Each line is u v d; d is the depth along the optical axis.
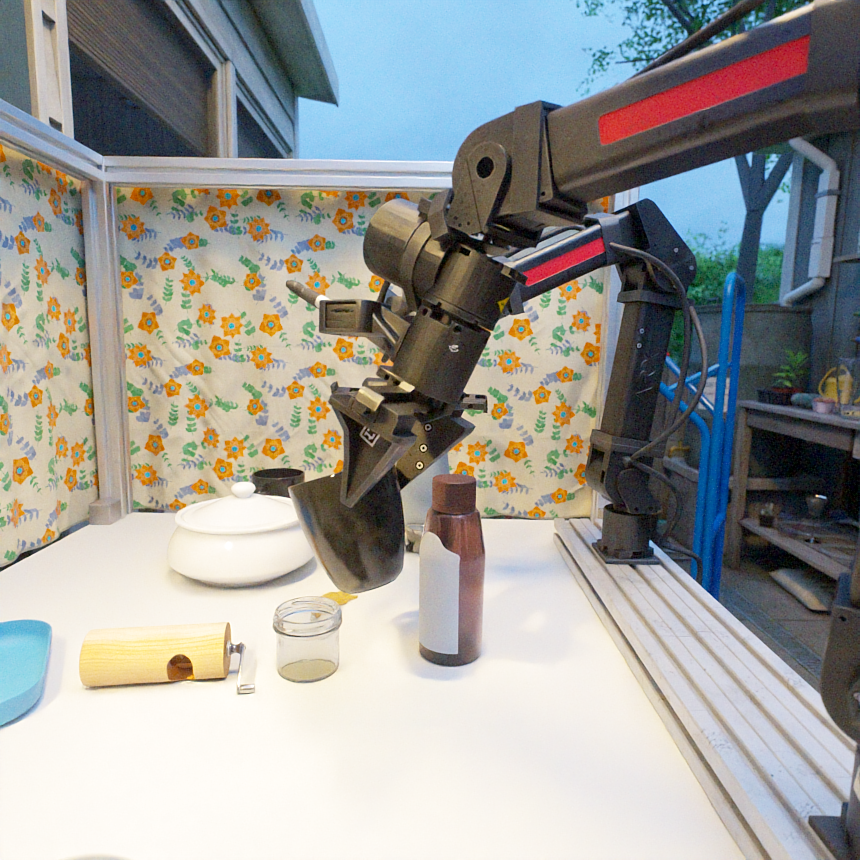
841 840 0.345
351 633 0.677
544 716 0.533
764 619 2.517
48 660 0.610
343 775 0.456
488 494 1.132
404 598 0.772
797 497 3.232
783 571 2.848
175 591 0.781
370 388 0.396
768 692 0.503
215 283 1.081
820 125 0.319
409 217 0.449
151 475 1.145
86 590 0.779
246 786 0.443
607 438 0.774
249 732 0.504
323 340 1.103
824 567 2.383
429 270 0.433
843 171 3.151
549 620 0.718
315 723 0.517
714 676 0.526
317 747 0.487
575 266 0.728
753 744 0.437
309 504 0.466
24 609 0.722
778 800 0.393
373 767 0.465
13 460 0.884
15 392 0.885
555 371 1.093
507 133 0.387
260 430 1.116
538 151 0.373
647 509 0.774
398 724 0.518
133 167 1.011
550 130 0.375
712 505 1.717
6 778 0.447
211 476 1.135
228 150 2.330
